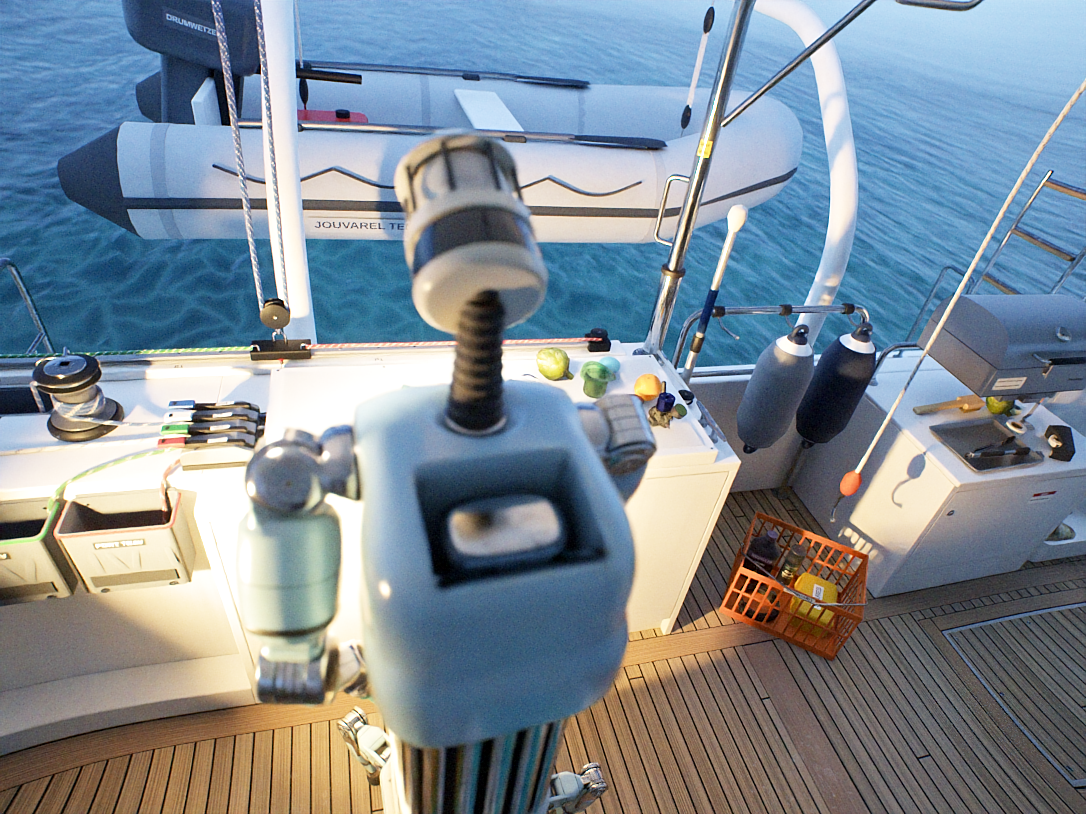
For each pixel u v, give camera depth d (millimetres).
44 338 2474
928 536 2226
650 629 2188
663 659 2107
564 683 697
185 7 2373
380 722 1827
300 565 739
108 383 1610
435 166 685
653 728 1918
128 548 1347
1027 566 2660
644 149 2732
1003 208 1440
